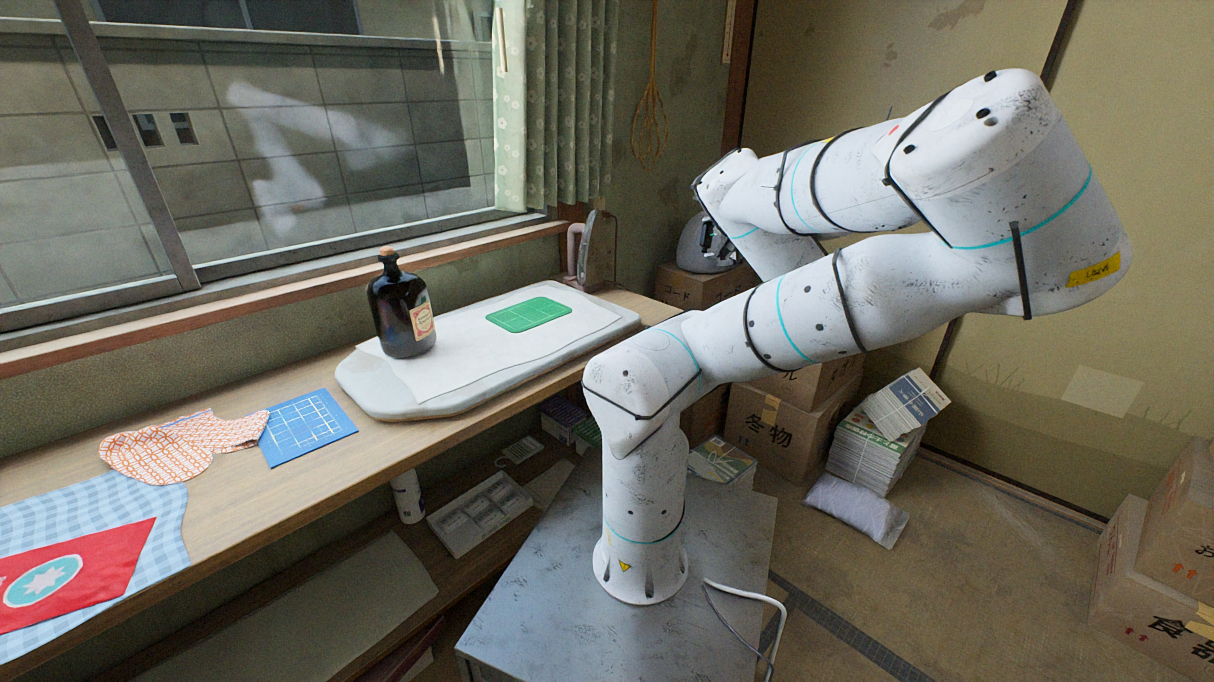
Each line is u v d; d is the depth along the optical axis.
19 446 0.797
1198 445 1.236
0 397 0.764
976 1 1.346
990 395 1.668
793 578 1.399
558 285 1.325
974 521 1.575
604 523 0.758
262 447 0.788
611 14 1.221
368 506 1.310
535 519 1.315
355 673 0.979
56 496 0.700
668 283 1.742
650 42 1.401
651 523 0.693
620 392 0.585
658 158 1.673
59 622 0.536
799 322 0.485
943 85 1.457
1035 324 1.516
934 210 0.373
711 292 1.672
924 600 1.338
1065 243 0.350
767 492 1.691
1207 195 1.195
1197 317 1.274
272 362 1.024
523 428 1.642
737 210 0.672
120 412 0.874
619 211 1.623
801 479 1.698
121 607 0.561
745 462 1.622
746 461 1.626
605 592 0.774
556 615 0.741
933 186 0.356
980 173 0.334
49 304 0.782
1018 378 1.595
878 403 1.613
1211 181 1.184
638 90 1.503
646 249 1.793
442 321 1.127
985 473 1.761
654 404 0.570
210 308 0.887
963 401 1.733
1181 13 1.132
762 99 1.844
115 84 0.754
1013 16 1.306
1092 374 1.461
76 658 0.952
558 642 0.705
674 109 1.648
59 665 0.936
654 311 1.250
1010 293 0.391
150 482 0.720
